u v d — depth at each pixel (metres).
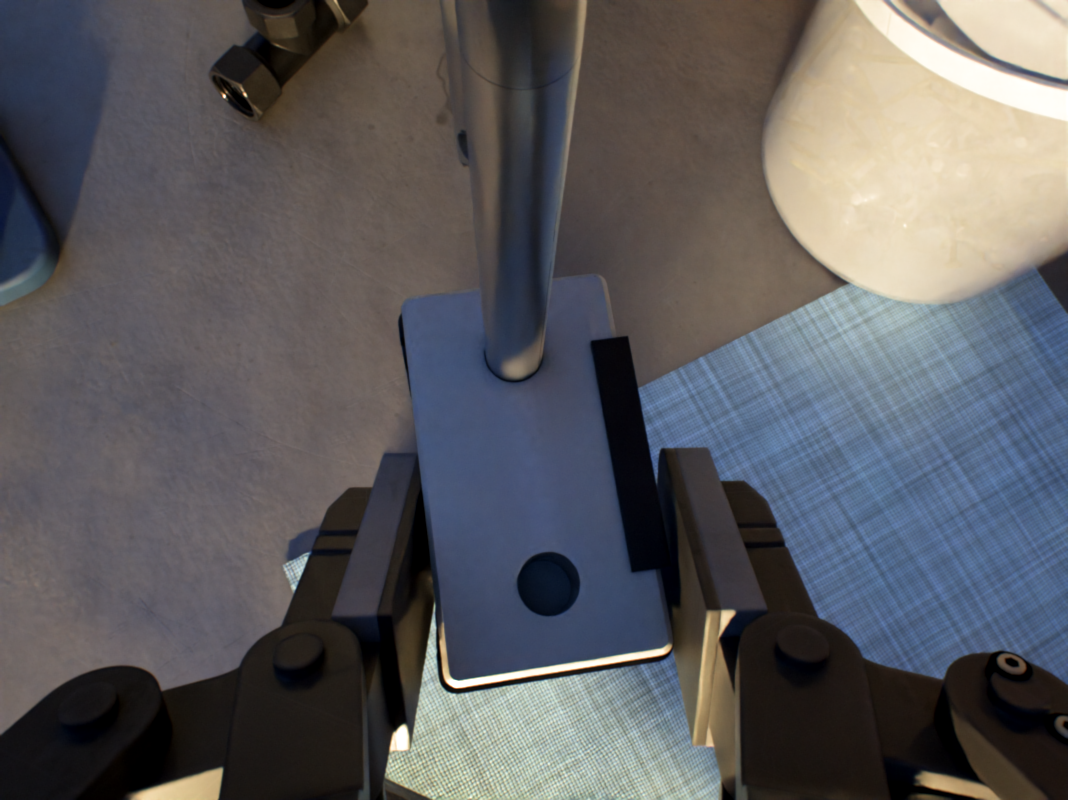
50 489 0.335
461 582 0.103
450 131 0.393
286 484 0.344
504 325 0.090
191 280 0.363
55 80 0.381
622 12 0.420
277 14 0.348
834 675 0.077
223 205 0.373
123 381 0.349
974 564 0.361
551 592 0.120
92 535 0.332
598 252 0.384
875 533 0.360
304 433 0.350
